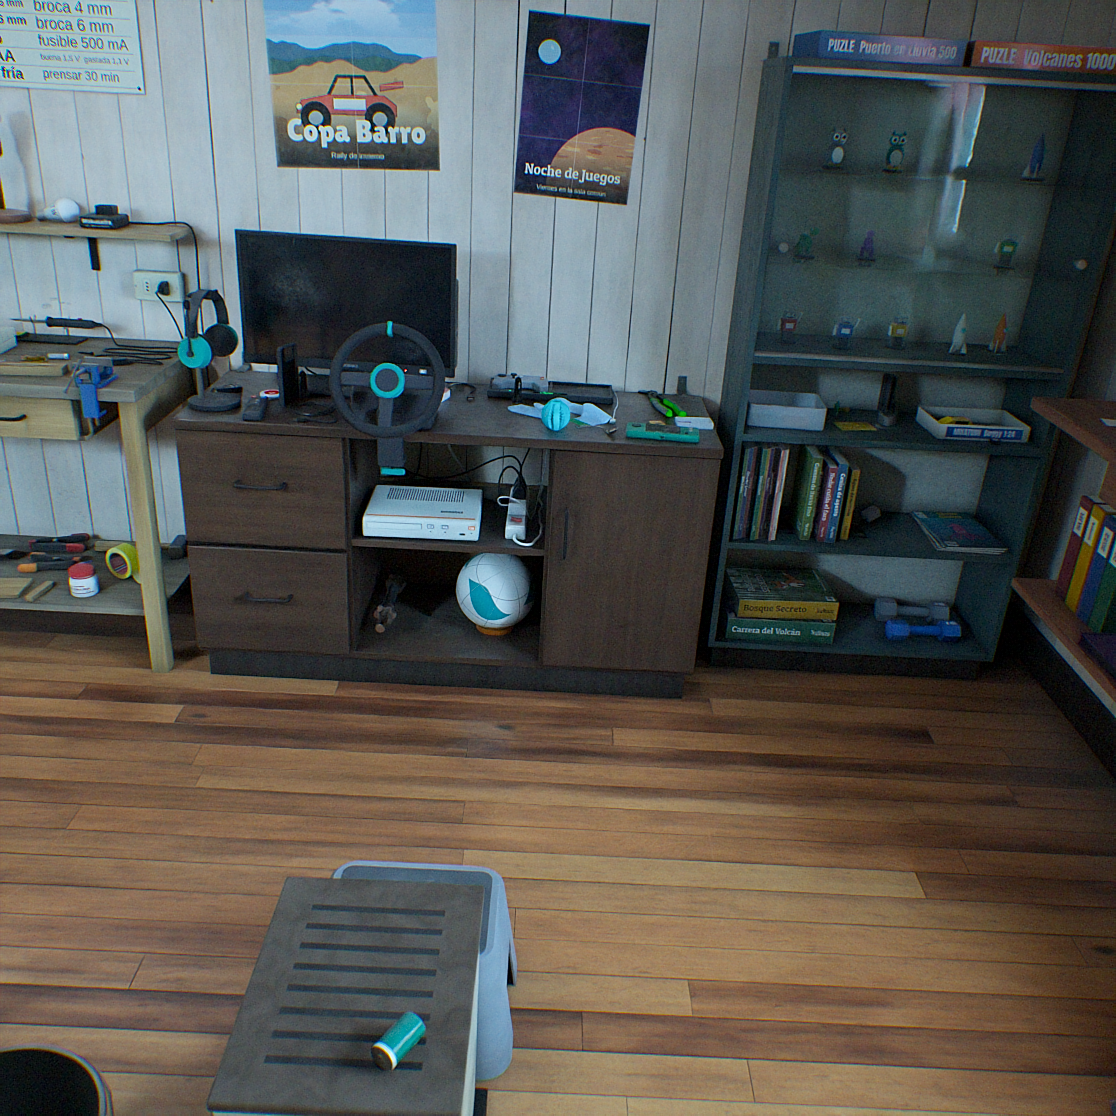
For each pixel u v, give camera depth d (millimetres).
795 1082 1685
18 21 2491
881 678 2893
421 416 2292
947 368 2508
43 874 2022
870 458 2912
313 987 1259
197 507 2491
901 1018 1815
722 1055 1724
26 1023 1708
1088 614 2277
